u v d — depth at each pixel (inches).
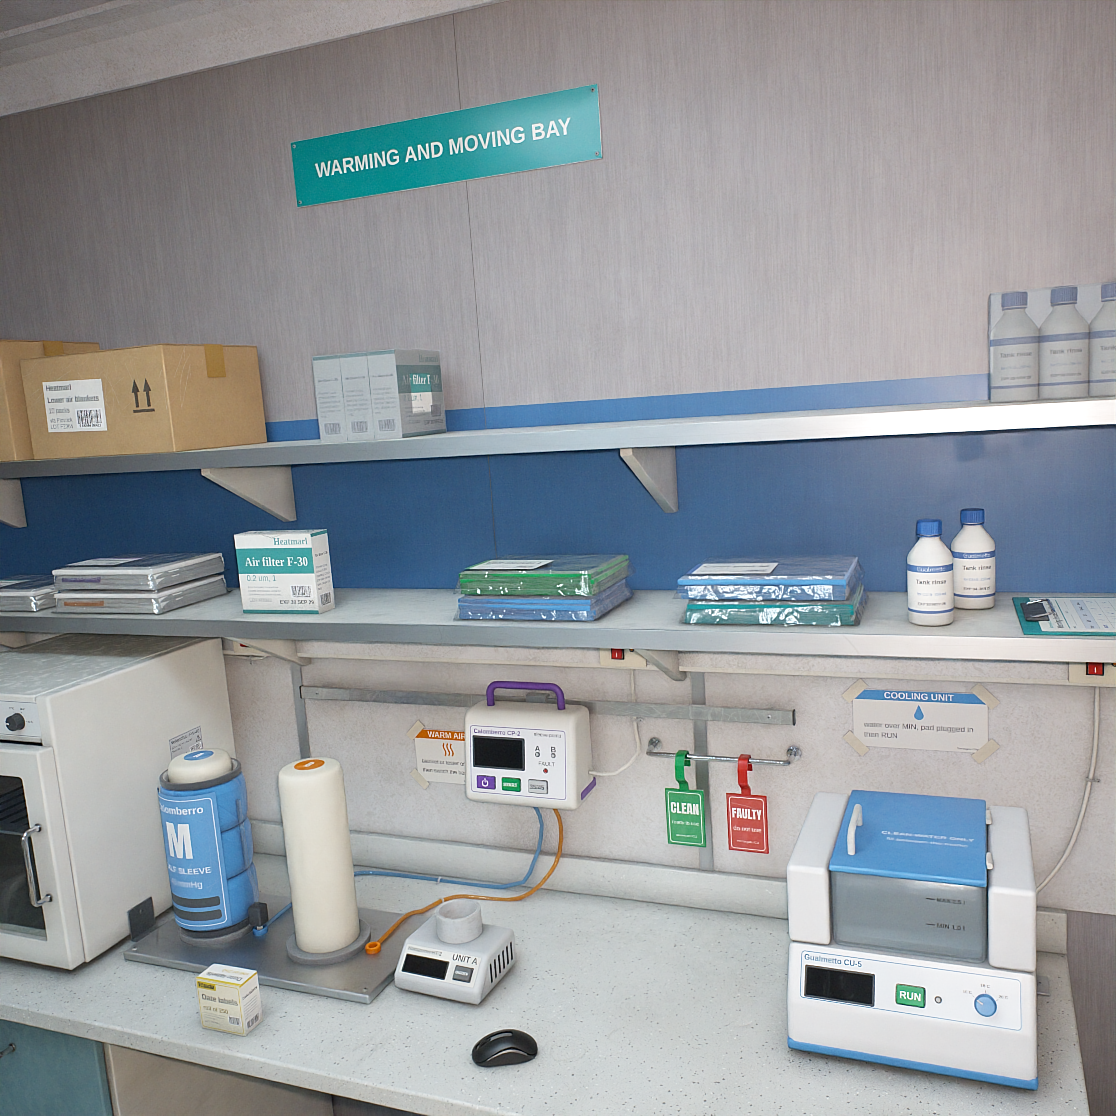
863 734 68.07
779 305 65.72
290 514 81.56
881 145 61.94
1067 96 57.96
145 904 76.20
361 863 84.77
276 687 85.77
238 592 83.11
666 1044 58.98
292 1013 64.62
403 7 71.19
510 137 70.29
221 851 71.74
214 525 85.61
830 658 66.29
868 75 61.56
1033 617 55.23
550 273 71.04
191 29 76.91
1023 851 56.52
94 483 89.74
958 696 65.40
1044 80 58.25
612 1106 54.16
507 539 75.73
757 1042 58.59
